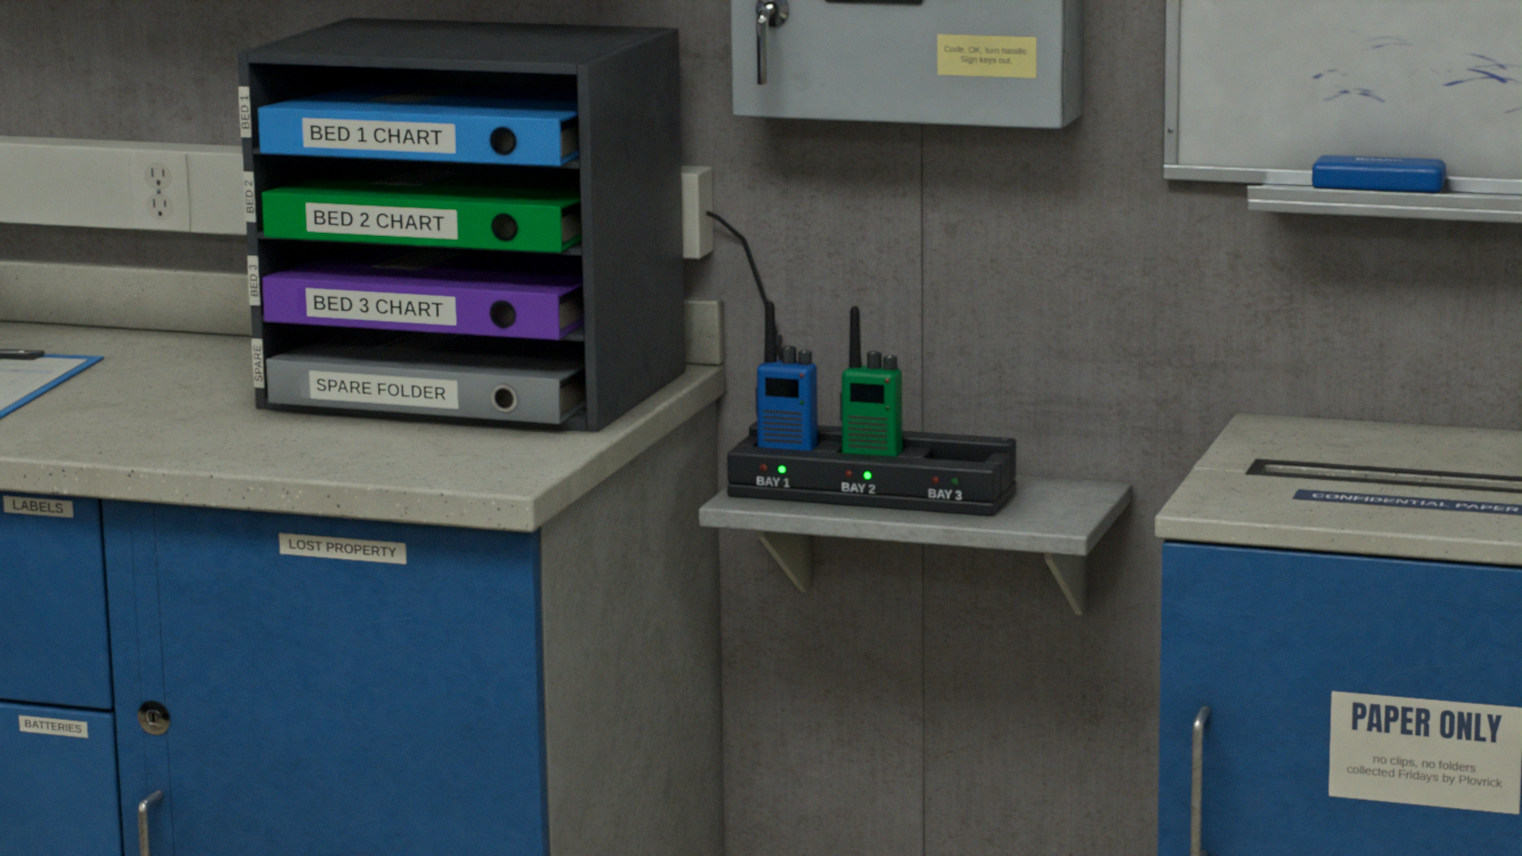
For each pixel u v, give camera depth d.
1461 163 3.348
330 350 3.496
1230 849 3.181
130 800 3.394
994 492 3.423
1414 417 3.439
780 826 3.766
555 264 3.506
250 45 3.738
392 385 3.408
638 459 3.444
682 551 3.590
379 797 3.305
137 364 3.681
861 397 3.475
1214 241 3.459
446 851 3.296
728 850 3.793
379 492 3.196
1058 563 3.449
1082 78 3.453
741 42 3.459
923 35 3.398
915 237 3.556
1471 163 3.345
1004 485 3.461
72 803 3.416
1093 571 3.583
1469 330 3.401
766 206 3.598
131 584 3.334
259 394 3.479
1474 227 3.375
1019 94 3.383
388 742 3.287
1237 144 3.412
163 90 3.784
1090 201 3.489
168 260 3.833
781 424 3.509
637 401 3.474
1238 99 3.401
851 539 3.659
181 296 3.814
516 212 3.321
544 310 3.332
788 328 3.624
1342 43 3.356
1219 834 3.181
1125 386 3.524
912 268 3.565
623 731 3.453
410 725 3.275
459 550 3.214
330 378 3.428
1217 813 3.176
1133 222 3.480
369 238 3.377
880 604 3.667
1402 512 3.126
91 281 3.844
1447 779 3.100
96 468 3.284
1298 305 3.448
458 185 3.455
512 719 3.240
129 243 3.843
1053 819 3.664
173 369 3.657
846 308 3.598
